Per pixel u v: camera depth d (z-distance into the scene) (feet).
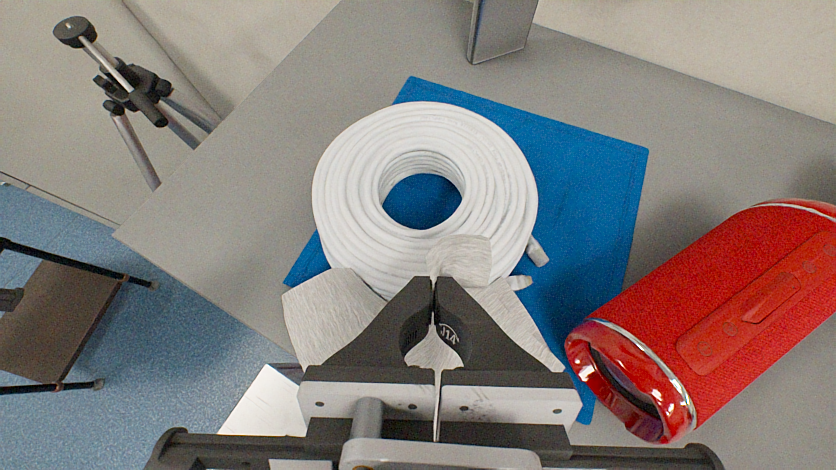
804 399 0.744
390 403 0.323
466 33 1.221
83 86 2.932
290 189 0.982
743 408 0.740
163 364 3.584
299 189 0.981
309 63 1.180
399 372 0.339
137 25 3.075
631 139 1.024
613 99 1.087
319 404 0.327
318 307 0.802
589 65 1.147
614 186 0.959
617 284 0.848
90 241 4.163
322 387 0.323
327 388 0.322
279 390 2.051
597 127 1.045
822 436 0.716
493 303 0.718
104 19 2.852
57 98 2.817
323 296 0.806
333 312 0.799
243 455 0.323
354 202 0.746
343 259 0.711
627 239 0.894
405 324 0.454
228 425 1.983
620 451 0.334
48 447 3.307
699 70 1.134
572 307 0.828
